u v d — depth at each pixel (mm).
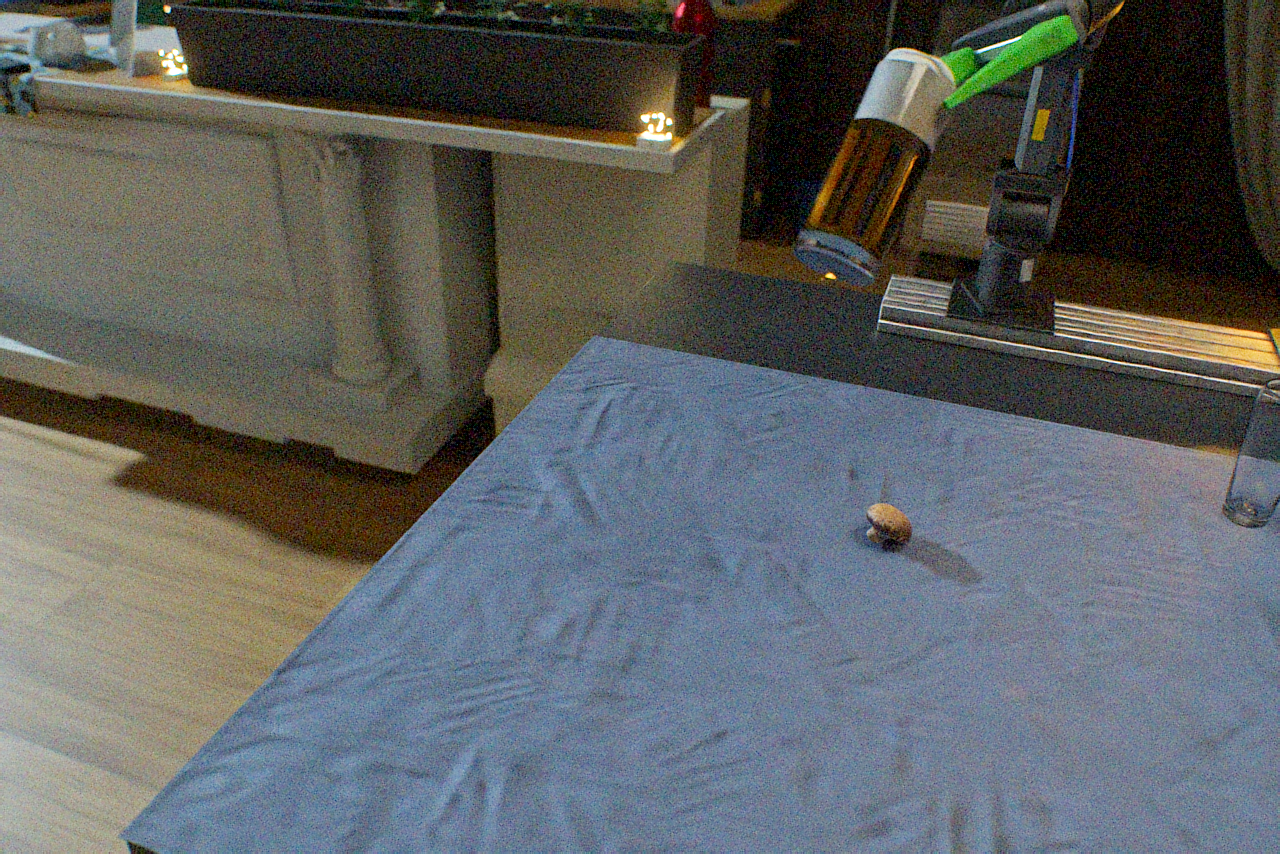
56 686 1874
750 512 985
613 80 1886
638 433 1108
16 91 2258
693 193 2216
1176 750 738
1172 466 1084
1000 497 1022
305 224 2400
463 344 2514
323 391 2432
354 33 2002
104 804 1652
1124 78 3703
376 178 2270
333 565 2214
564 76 1913
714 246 2357
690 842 659
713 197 2255
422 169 2205
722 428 1123
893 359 1289
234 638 2005
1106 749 737
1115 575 916
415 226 2284
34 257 2770
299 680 772
